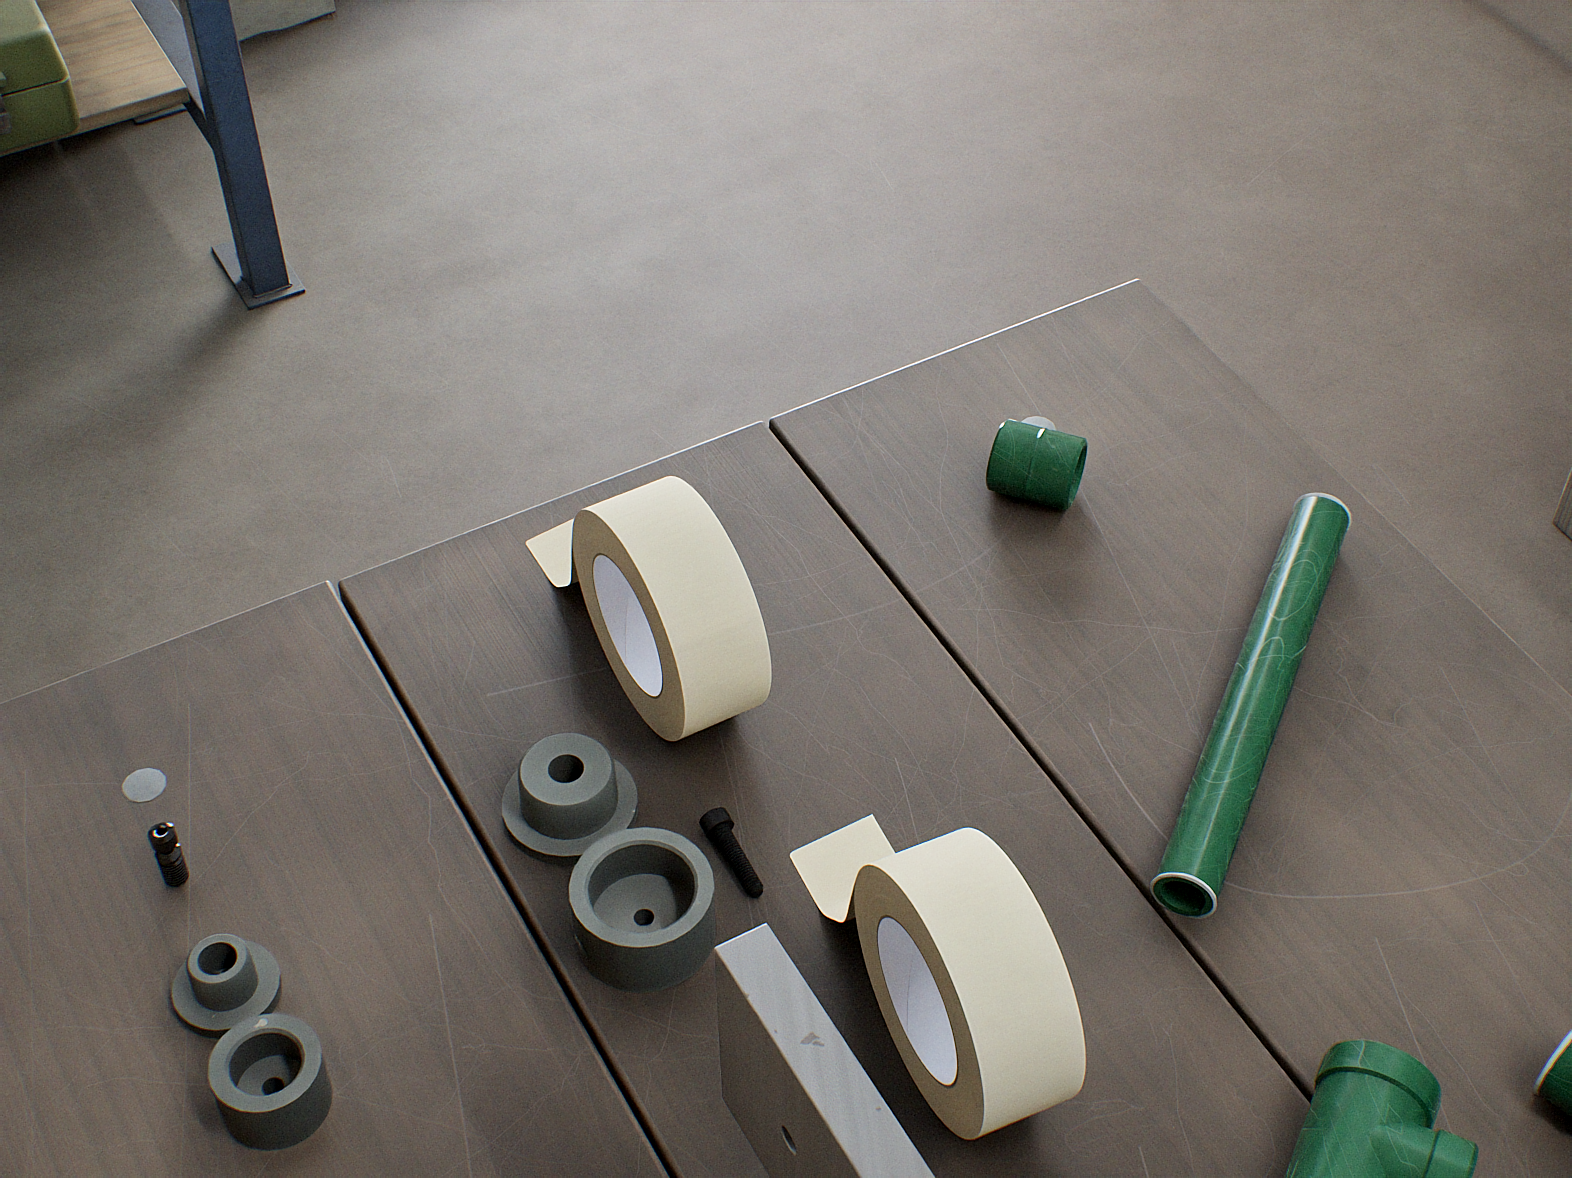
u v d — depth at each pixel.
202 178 2.376
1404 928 0.698
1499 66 2.532
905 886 0.612
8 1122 0.649
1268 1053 0.668
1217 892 0.692
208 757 0.741
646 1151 0.644
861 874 0.644
